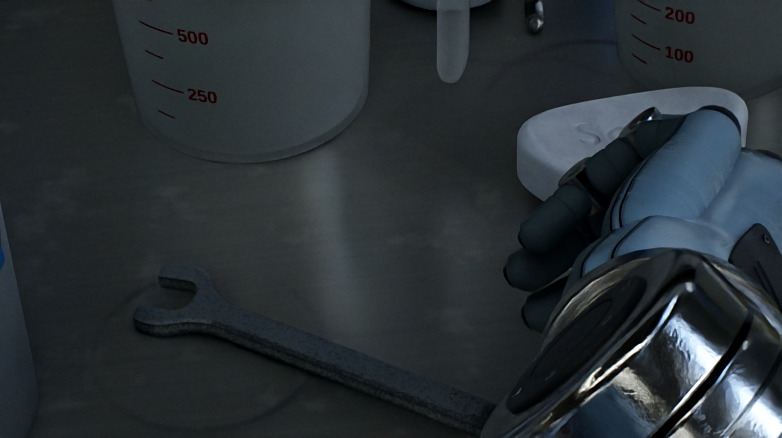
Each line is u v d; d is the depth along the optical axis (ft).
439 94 3.147
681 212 1.985
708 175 2.054
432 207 2.962
